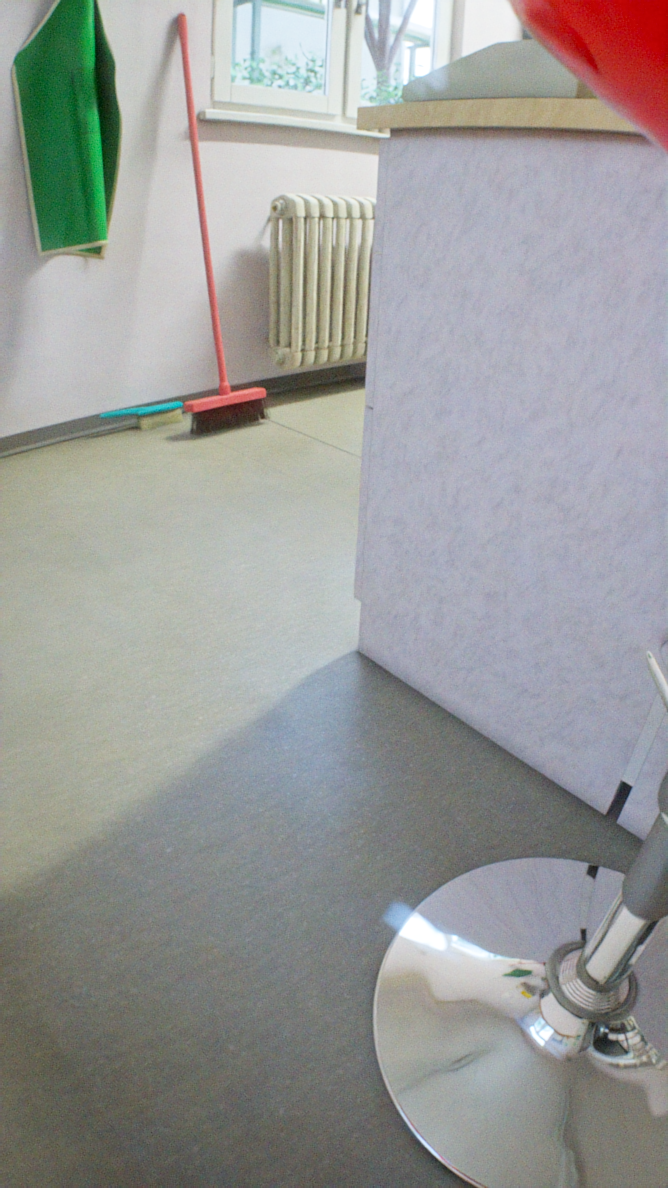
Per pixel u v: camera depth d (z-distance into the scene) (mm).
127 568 1324
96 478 1710
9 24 1274
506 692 902
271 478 1741
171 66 1617
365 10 1914
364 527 1011
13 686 1000
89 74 1405
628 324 604
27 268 1645
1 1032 549
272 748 926
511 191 639
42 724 934
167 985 619
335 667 1087
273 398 2380
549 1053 527
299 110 2025
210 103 1813
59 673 1035
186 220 1900
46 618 1162
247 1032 583
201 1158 472
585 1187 441
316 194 2167
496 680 909
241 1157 476
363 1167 474
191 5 1549
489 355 740
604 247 591
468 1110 507
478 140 640
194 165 1725
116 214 1744
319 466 1825
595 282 613
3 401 1769
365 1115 517
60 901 691
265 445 1953
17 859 732
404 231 761
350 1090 538
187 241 1937
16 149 1465
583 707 810
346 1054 569
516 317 695
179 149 1770
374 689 1045
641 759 765
